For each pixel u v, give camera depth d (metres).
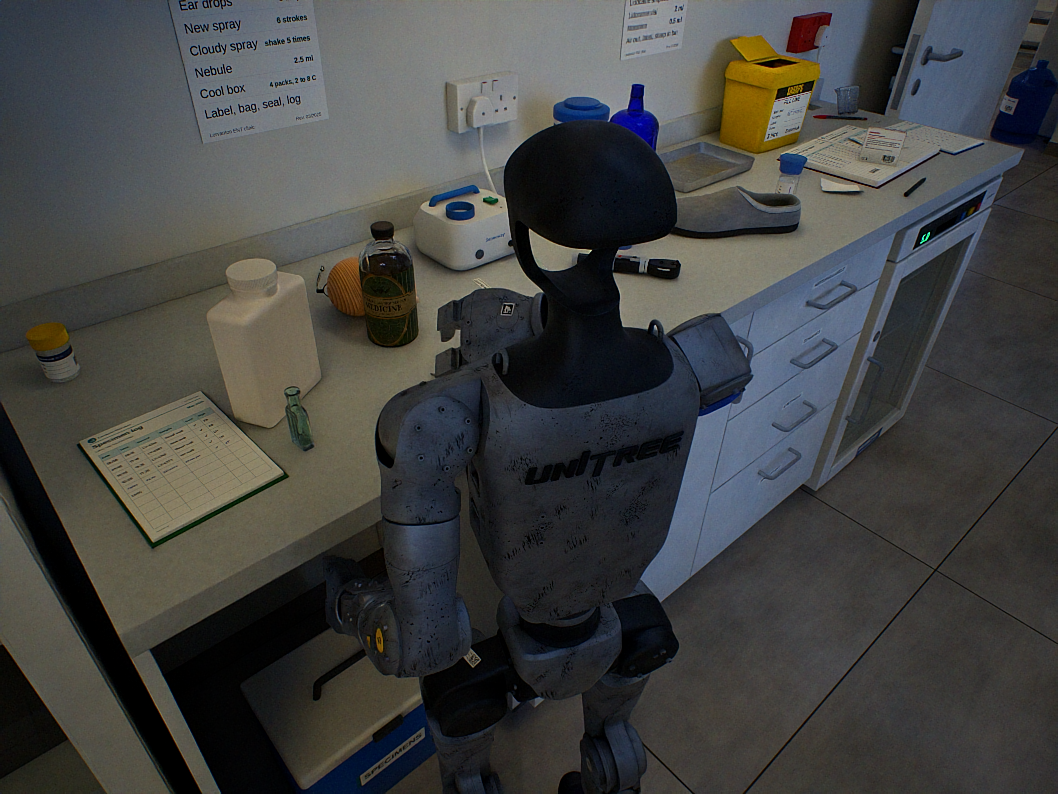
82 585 1.292
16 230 0.974
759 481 1.735
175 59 1.007
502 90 1.365
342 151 1.240
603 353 0.586
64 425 0.892
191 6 0.988
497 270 1.247
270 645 1.670
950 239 1.812
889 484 2.147
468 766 0.990
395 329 1.028
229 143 1.108
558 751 1.486
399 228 1.370
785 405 1.612
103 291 1.066
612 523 0.676
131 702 1.206
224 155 1.111
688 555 1.643
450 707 0.831
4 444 1.092
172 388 0.957
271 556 0.739
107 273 1.077
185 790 1.410
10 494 0.829
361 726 1.263
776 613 1.770
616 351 0.591
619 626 0.837
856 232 1.408
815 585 1.841
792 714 1.562
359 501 0.799
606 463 0.619
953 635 1.731
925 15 2.068
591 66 1.533
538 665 0.804
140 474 0.814
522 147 0.544
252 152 1.138
